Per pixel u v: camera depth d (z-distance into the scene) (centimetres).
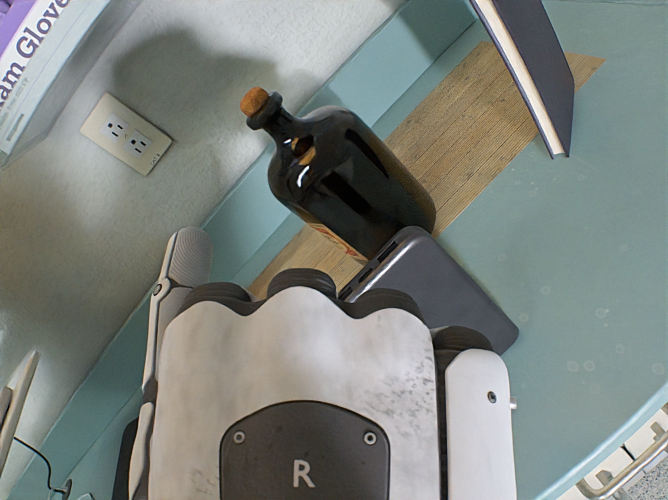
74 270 55.6
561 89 30.6
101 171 49.9
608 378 21.0
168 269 11.9
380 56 53.2
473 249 33.6
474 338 8.4
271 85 52.3
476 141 40.4
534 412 23.2
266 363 7.2
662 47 28.9
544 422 22.4
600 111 30.9
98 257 56.1
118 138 47.9
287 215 61.7
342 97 54.6
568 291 25.7
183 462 5.9
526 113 37.2
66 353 62.4
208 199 57.8
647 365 19.7
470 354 7.6
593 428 20.2
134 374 67.5
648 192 24.6
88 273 56.7
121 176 51.4
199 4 43.6
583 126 31.6
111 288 59.5
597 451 19.4
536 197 31.6
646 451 24.5
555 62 29.9
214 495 5.6
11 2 31.3
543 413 22.7
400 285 19.3
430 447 6.3
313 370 7.1
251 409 6.6
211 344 7.4
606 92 31.4
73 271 55.6
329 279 8.9
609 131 29.4
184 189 55.7
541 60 27.0
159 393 7.0
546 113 28.4
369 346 7.6
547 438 21.7
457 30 54.5
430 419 6.7
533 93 27.3
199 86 49.0
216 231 58.9
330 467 5.9
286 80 52.6
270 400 6.7
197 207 57.9
